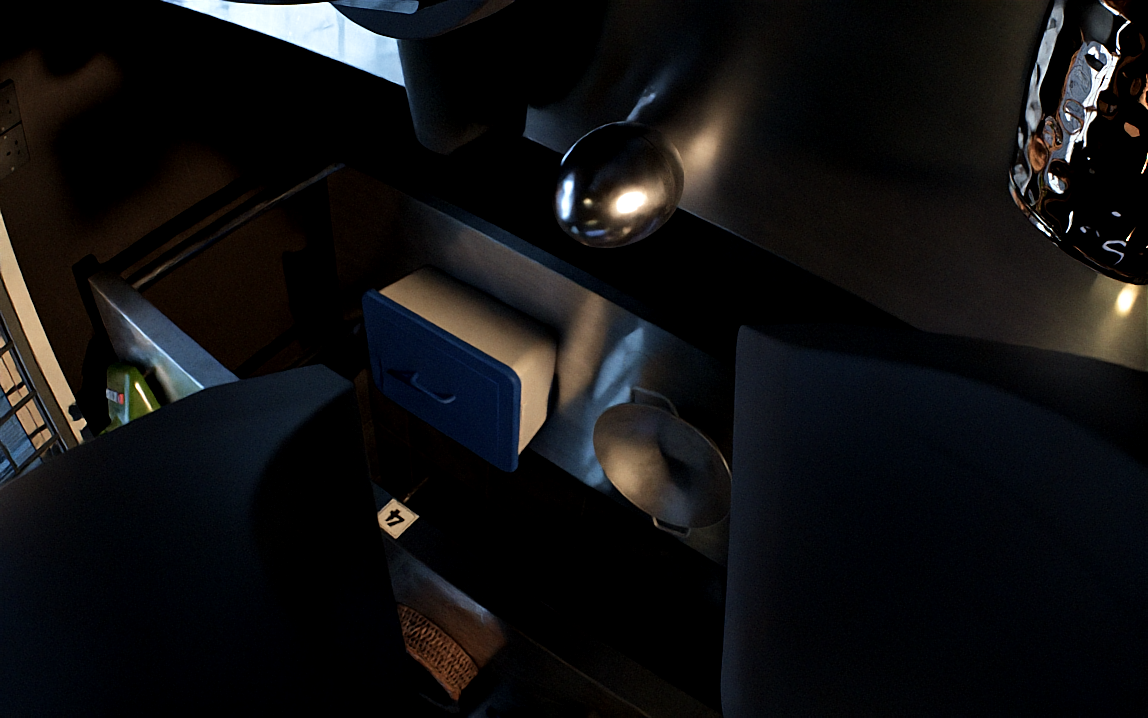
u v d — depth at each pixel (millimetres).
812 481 66
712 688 2434
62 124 1111
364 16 179
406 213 1539
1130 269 214
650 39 356
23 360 1217
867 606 61
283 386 66
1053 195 218
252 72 1481
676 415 1315
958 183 311
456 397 1506
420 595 1016
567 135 421
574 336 1467
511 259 1440
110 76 1159
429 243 1553
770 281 1385
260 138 1606
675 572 2130
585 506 2188
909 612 56
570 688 913
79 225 1266
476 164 1633
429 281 1547
